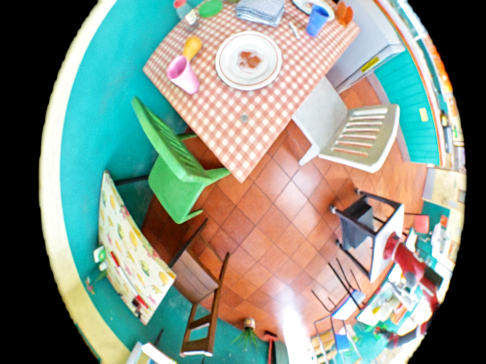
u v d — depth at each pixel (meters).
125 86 0.328
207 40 0.350
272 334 1.355
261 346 1.295
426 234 0.787
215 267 1.262
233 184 1.165
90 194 0.337
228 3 0.320
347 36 0.324
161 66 0.359
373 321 0.547
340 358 1.044
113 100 0.300
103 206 0.433
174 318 0.916
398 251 0.405
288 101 0.376
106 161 0.416
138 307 0.476
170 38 0.341
